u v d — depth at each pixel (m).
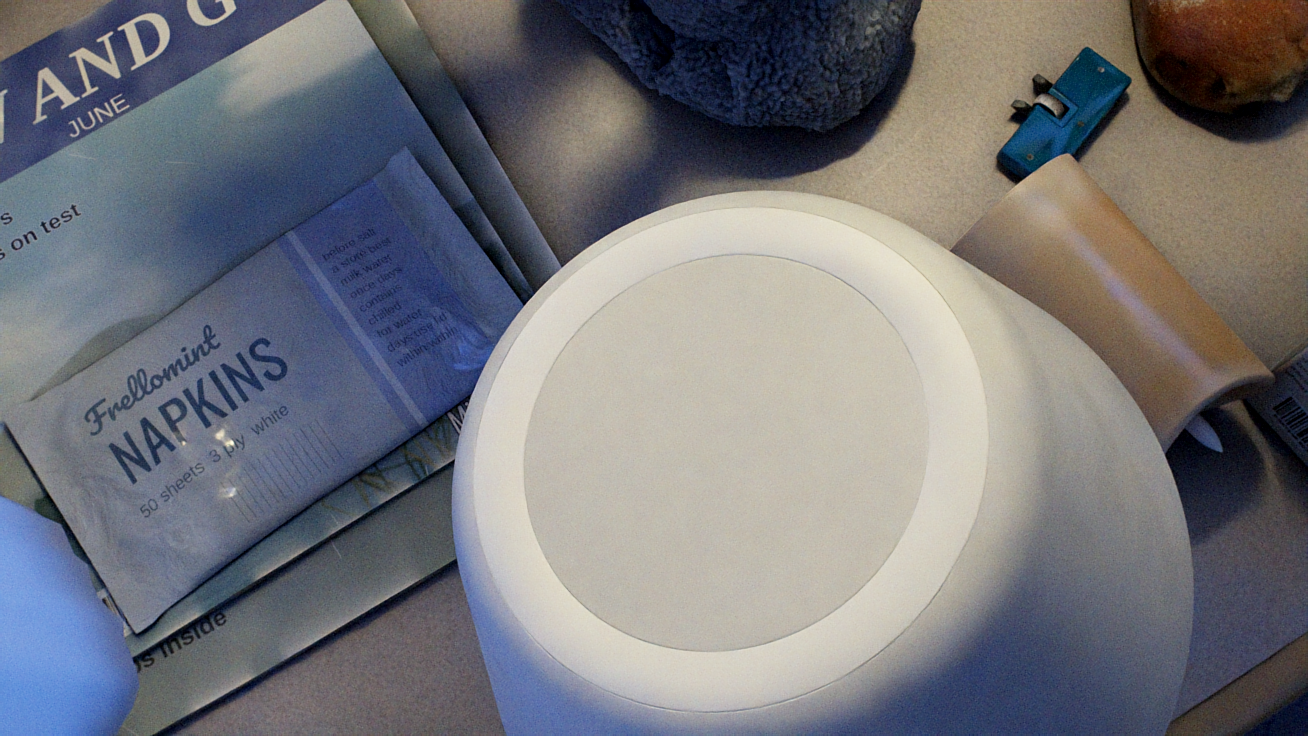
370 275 0.683
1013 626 0.301
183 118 0.725
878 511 0.300
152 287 0.700
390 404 0.667
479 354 0.679
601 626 0.308
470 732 0.646
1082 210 0.628
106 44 0.738
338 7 0.739
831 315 0.321
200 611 0.653
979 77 0.731
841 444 0.309
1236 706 0.643
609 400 0.329
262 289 0.682
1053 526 0.307
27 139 0.724
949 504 0.295
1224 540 0.663
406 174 0.707
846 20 0.665
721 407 0.320
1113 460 0.345
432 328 0.678
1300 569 0.658
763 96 0.676
